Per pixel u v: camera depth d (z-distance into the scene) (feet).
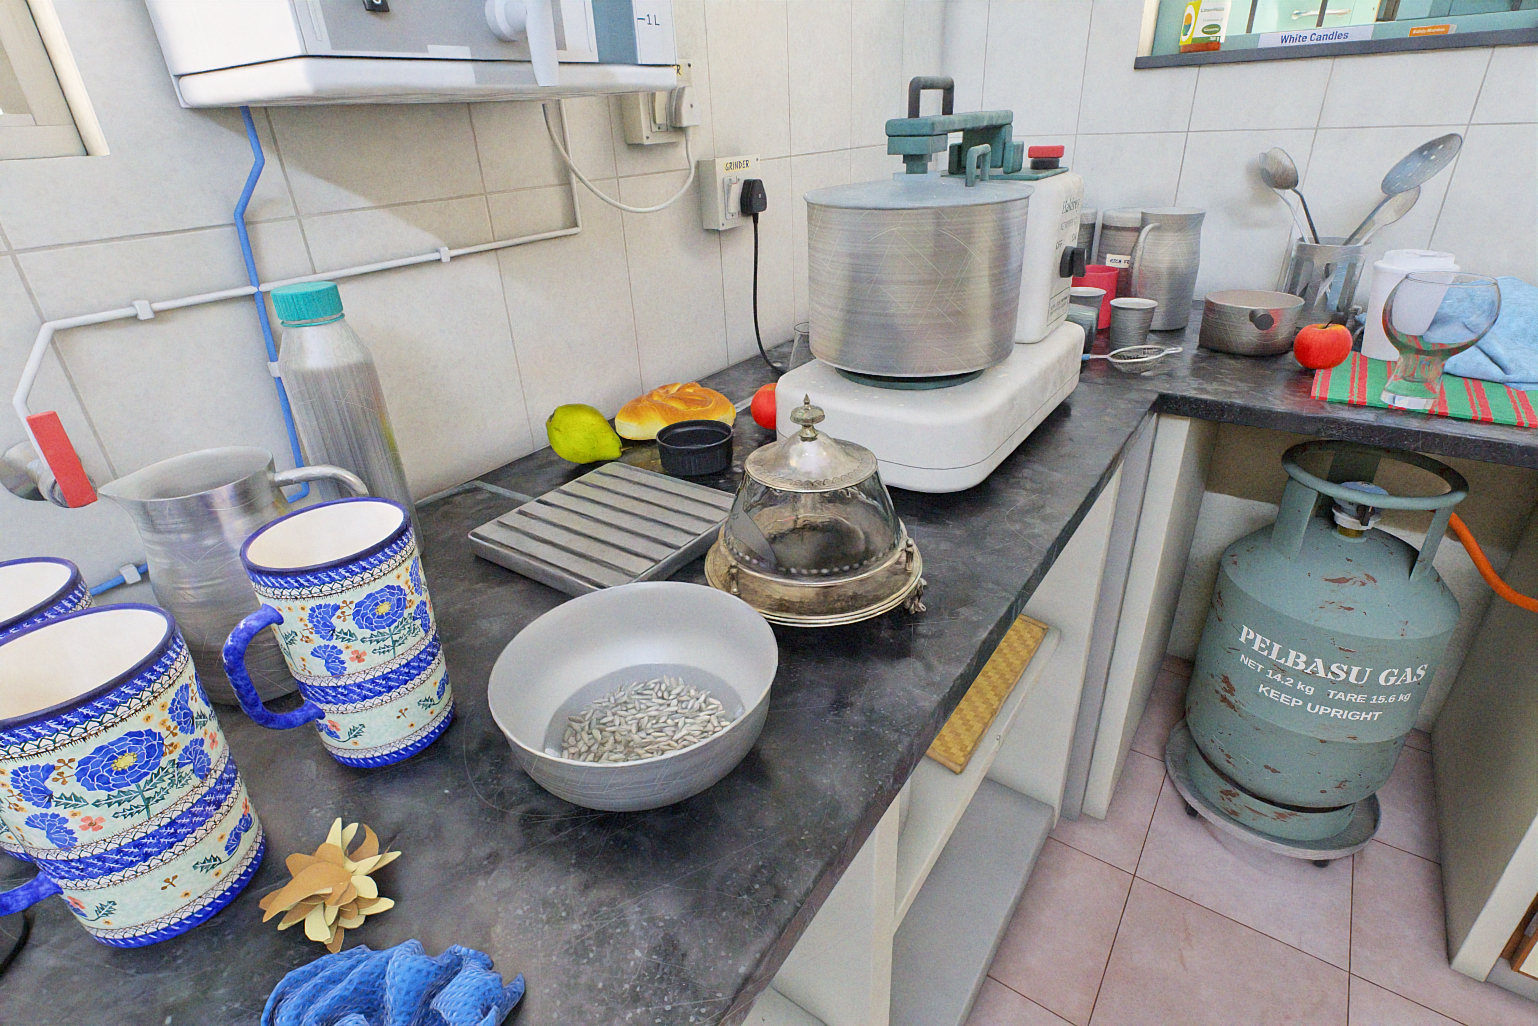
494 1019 1.080
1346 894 4.215
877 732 1.659
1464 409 3.097
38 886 1.190
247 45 1.680
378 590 1.461
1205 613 5.798
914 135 2.458
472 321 2.799
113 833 1.164
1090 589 3.906
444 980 1.167
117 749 1.130
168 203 1.999
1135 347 3.786
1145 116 4.778
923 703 1.733
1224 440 5.259
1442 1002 3.700
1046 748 4.455
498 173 2.751
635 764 1.280
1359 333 4.160
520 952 1.253
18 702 1.236
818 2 4.039
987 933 3.903
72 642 1.283
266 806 1.550
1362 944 3.966
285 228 2.234
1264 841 4.273
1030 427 2.918
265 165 2.157
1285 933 4.036
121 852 1.181
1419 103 4.062
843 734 1.658
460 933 1.287
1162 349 4.057
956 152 3.015
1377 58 4.087
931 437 2.464
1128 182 4.969
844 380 2.782
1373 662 3.677
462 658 1.955
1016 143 2.903
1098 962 3.943
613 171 3.176
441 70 1.820
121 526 2.073
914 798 3.131
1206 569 5.667
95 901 1.206
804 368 2.933
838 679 1.819
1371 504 3.521
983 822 4.506
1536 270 4.054
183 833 1.239
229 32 1.700
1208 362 3.828
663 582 1.775
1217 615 4.261
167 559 1.658
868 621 2.019
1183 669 5.920
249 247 2.145
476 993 1.116
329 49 1.618
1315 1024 3.638
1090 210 4.900
